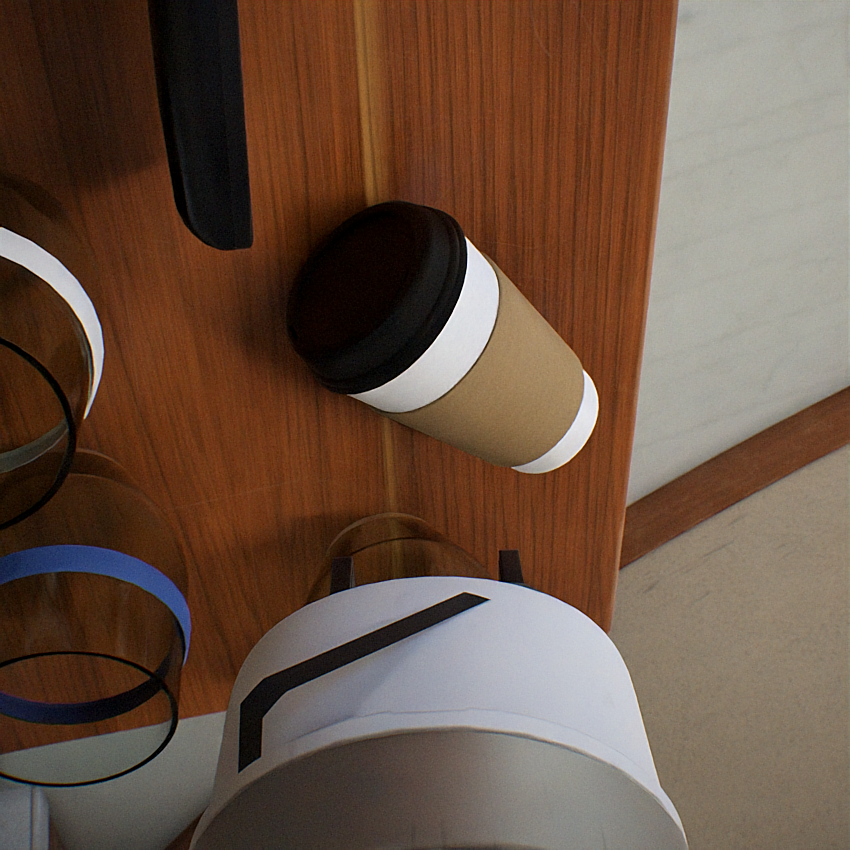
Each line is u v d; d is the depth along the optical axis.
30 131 0.323
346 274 0.346
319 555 0.456
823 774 1.339
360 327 0.328
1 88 0.313
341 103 0.342
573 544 0.489
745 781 1.385
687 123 1.374
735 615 1.550
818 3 1.314
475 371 0.338
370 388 0.331
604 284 0.408
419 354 0.323
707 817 1.381
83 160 0.332
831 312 1.624
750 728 1.429
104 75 0.319
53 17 0.305
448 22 0.334
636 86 0.362
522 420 0.362
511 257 0.391
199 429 0.404
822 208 1.504
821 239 1.536
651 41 0.353
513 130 0.361
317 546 0.453
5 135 0.322
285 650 0.189
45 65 0.312
